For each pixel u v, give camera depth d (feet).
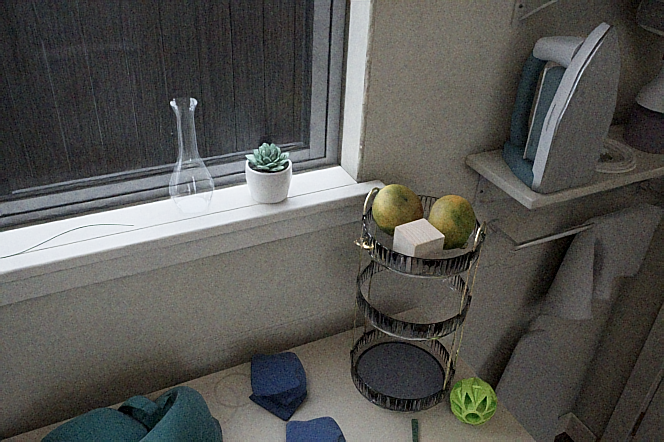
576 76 2.811
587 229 3.988
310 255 3.359
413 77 3.045
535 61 3.142
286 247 3.250
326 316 3.681
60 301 2.801
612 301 5.243
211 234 2.846
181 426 2.743
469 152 3.502
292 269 3.353
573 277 4.079
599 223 3.994
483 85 3.284
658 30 3.258
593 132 3.044
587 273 4.034
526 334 4.562
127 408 2.959
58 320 2.849
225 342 3.412
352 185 3.210
